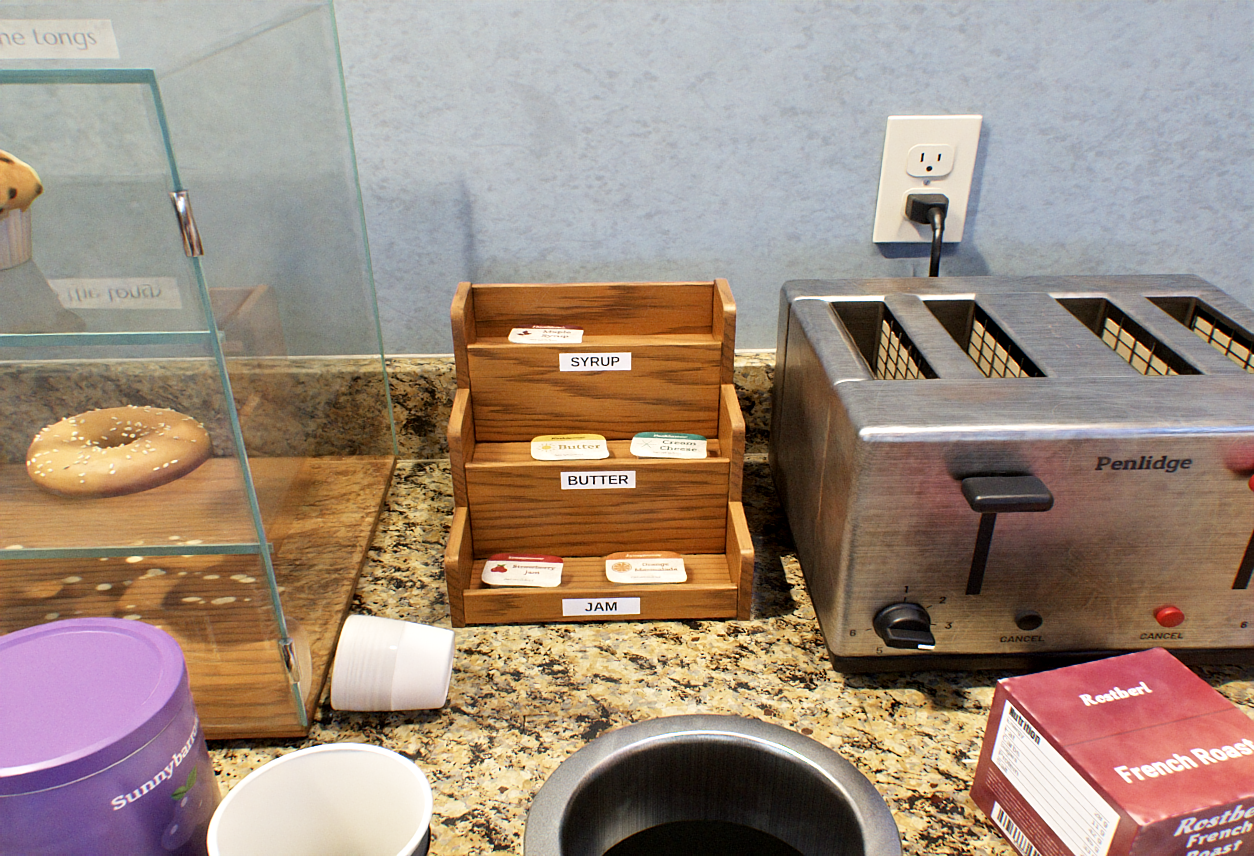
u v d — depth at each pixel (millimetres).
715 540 804
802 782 637
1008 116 849
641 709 673
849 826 600
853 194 878
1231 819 496
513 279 907
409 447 958
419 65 812
